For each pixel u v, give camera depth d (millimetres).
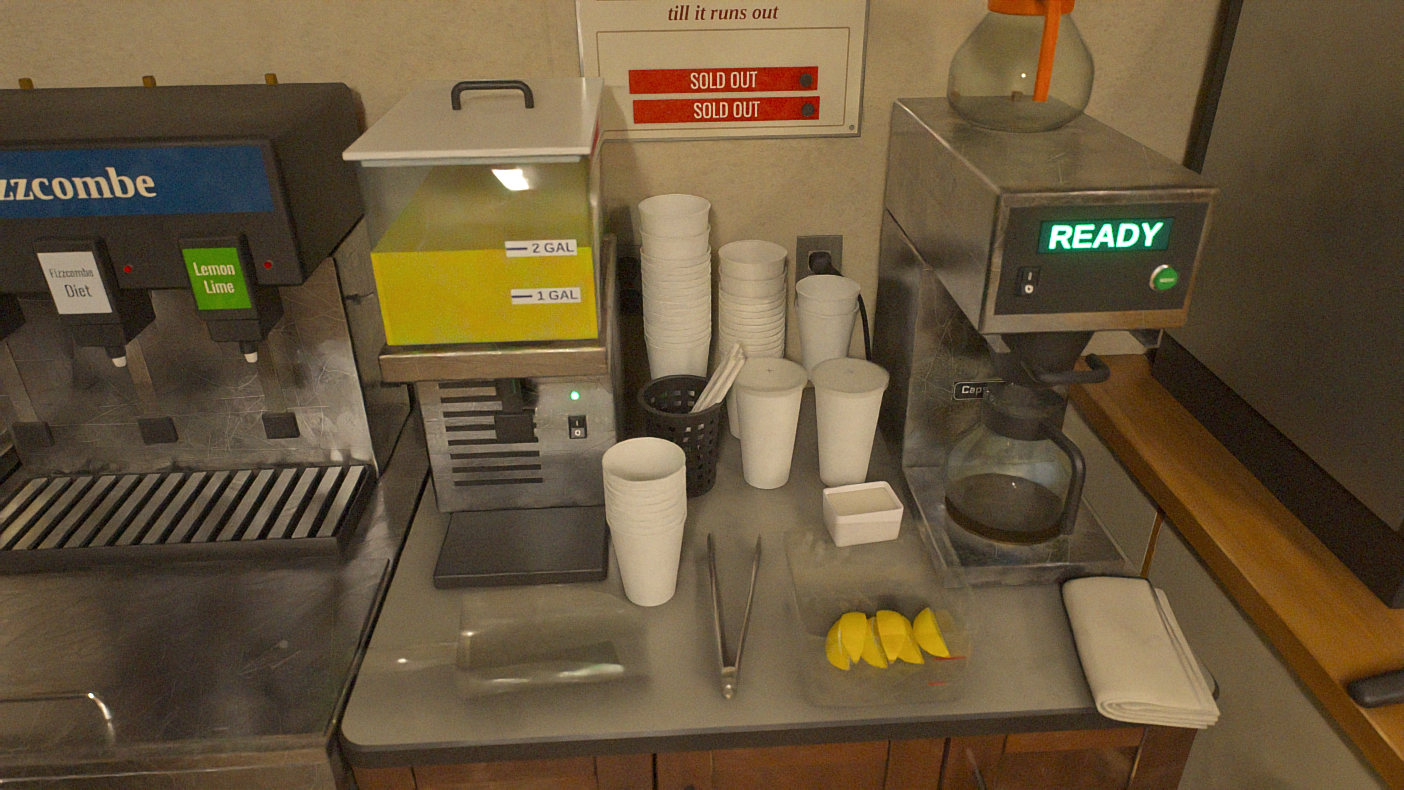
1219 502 1175
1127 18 1290
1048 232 886
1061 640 1022
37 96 1165
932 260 1086
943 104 1196
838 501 1181
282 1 1218
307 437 1268
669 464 1049
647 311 1290
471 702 953
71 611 1065
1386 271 974
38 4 1203
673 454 1040
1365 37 991
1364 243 1003
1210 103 1272
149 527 1211
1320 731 976
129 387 1217
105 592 1093
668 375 1323
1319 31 1059
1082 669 985
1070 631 1034
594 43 1259
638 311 1451
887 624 999
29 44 1224
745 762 988
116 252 1024
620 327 1314
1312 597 1020
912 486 1226
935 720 932
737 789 1015
